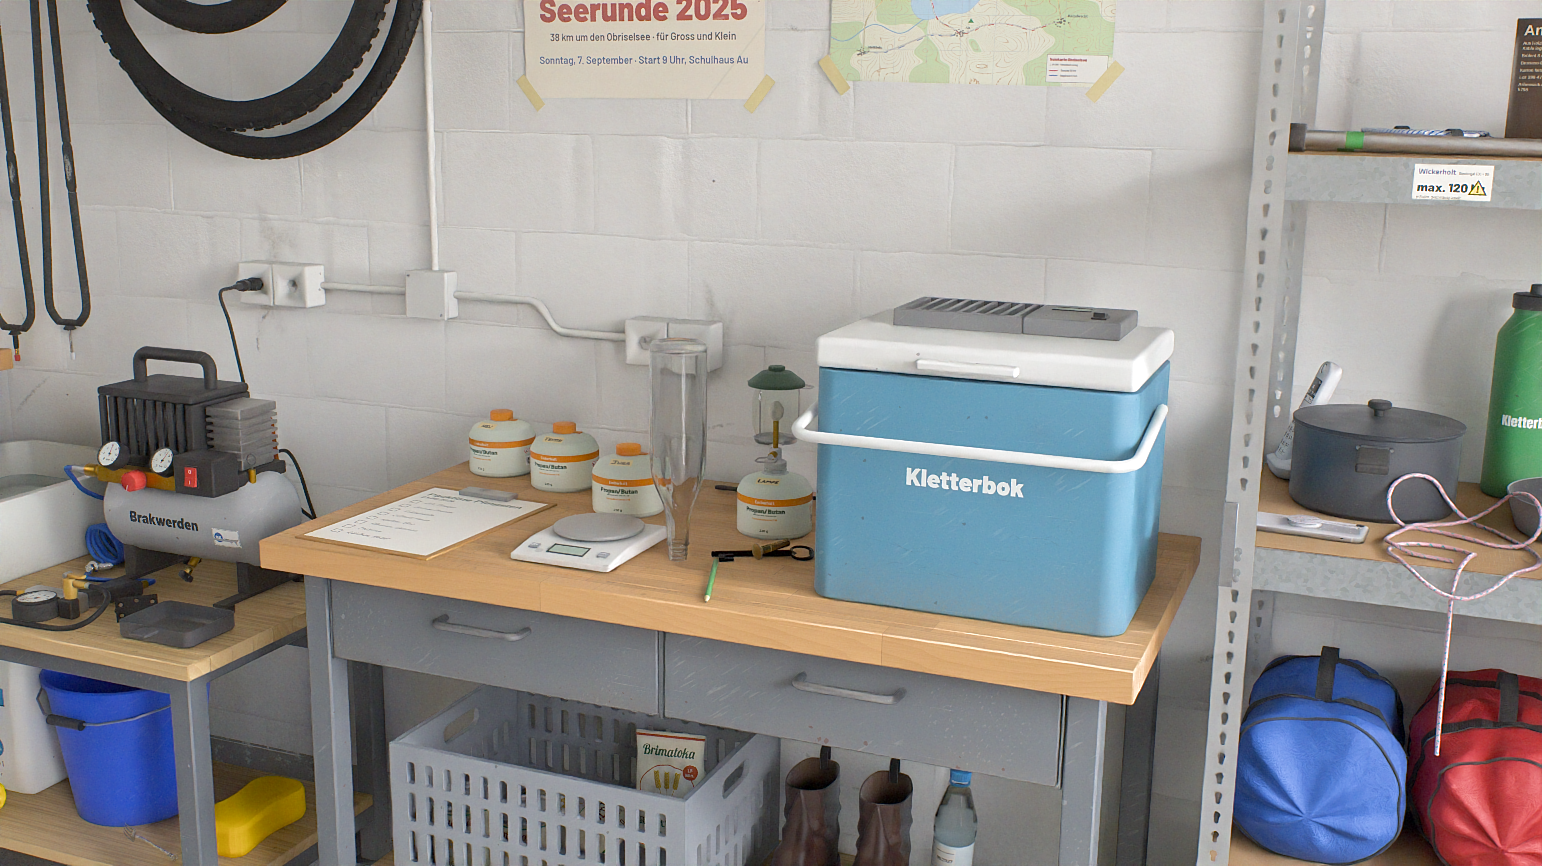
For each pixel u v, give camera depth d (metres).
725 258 2.458
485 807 2.237
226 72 2.759
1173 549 2.169
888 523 1.884
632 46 2.447
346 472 2.830
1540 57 1.782
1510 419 1.963
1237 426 1.743
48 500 2.701
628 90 2.464
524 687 2.078
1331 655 1.963
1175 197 2.176
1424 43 2.021
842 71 2.324
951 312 1.938
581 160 2.524
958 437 1.829
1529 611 1.665
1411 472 1.849
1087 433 1.769
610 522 2.152
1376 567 1.717
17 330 2.962
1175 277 2.199
